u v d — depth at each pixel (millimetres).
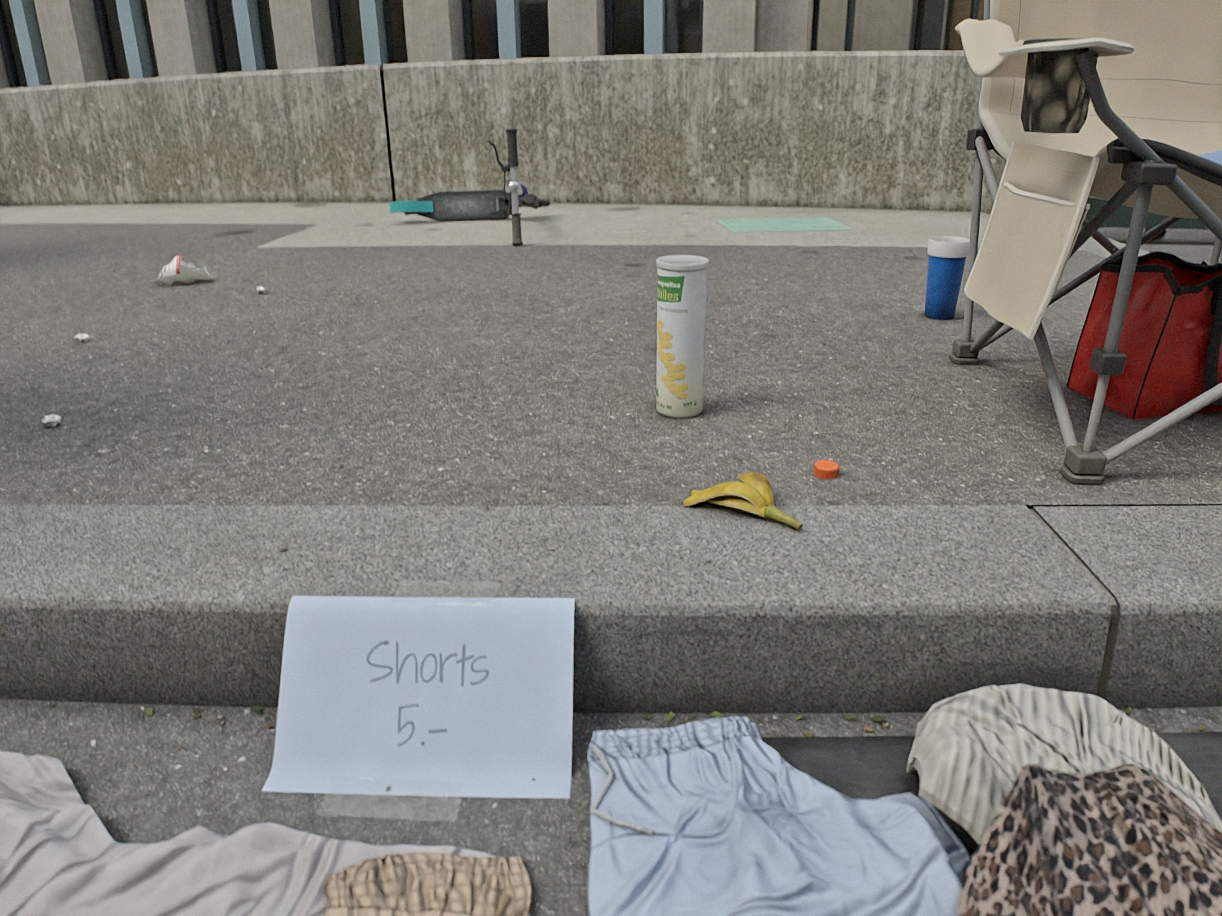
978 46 1275
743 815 629
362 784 796
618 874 614
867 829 644
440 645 844
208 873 679
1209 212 959
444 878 683
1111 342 1025
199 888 668
